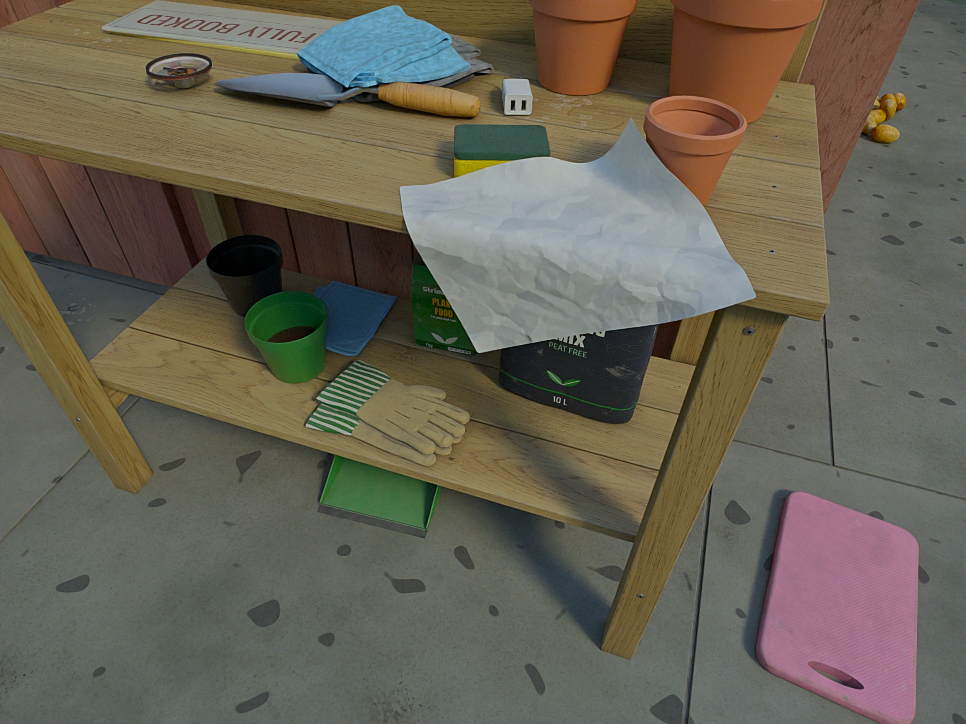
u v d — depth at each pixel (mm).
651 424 1124
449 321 1187
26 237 1778
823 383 1609
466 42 850
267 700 1061
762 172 678
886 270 1954
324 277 1509
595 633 1152
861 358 1676
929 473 1420
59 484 1347
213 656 1108
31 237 1771
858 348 1703
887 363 1665
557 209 614
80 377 1124
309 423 1090
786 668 1089
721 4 654
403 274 1422
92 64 842
